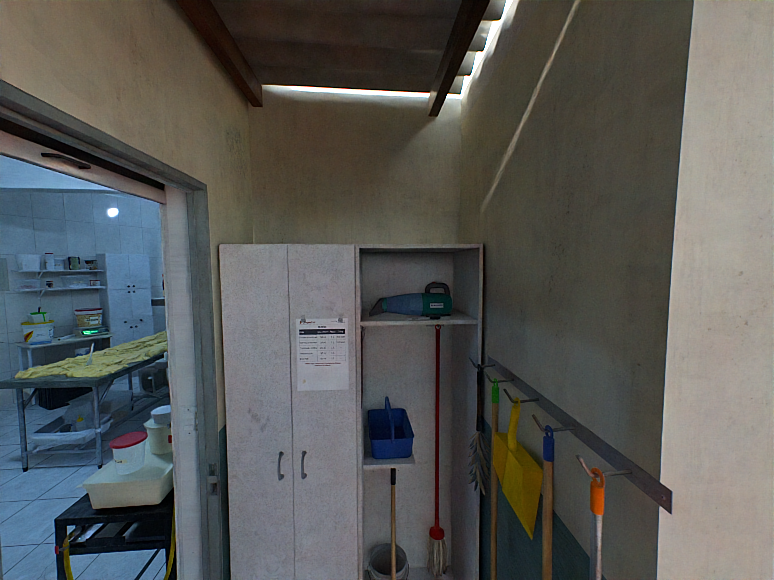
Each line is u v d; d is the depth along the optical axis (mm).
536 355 1002
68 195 5054
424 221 1824
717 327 570
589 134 760
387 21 1314
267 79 1683
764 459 593
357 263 1376
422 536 1939
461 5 1149
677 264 558
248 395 1377
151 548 1432
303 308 1361
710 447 587
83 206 5205
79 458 3280
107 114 807
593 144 747
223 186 1427
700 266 560
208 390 1321
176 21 1106
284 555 1439
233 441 1390
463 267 1633
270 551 1435
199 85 1242
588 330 766
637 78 629
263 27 1329
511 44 1168
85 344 5279
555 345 900
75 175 904
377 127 1773
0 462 3251
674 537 597
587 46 770
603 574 736
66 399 4526
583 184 780
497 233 1295
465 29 1137
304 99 1744
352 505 1437
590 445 761
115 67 837
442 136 1793
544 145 950
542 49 964
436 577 1890
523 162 1077
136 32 916
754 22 533
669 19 567
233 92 1552
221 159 1412
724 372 577
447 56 1349
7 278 4560
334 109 1755
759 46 537
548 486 816
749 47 536
